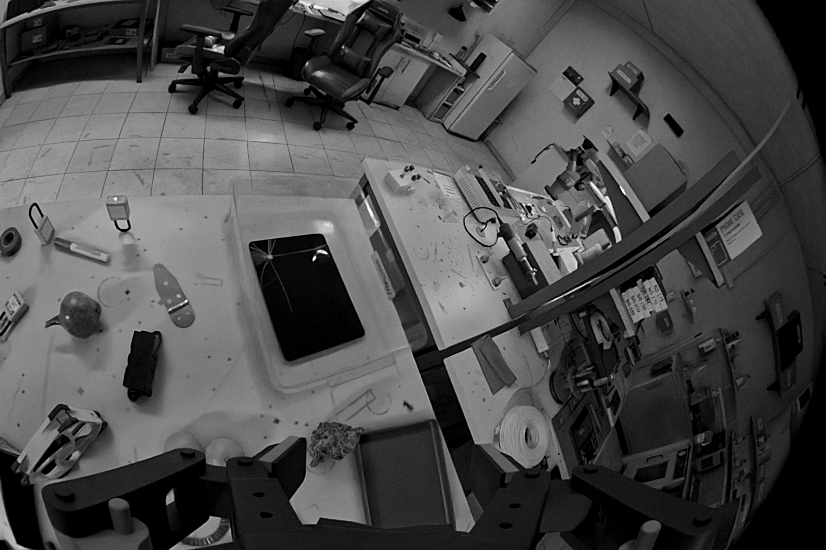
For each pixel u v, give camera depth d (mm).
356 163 2222
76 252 364
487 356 725
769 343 864
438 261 833
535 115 3348
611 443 1998
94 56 1484
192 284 462
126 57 1663
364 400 502
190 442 303
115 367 326
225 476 67
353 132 2458
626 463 1879
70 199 1006
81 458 221
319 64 2013
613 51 2198
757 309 1090
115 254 407
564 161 2705
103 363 318
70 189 1023
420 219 897
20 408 187
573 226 1072
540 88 3197
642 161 531
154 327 392
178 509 56
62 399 248
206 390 387
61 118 1121
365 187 974
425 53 2579
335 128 2362
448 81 3060
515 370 753
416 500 426
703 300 1729
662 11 1120
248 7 1896
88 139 1193
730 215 333
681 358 1893
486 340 744
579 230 1050
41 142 982
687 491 838
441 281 795
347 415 473
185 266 471
